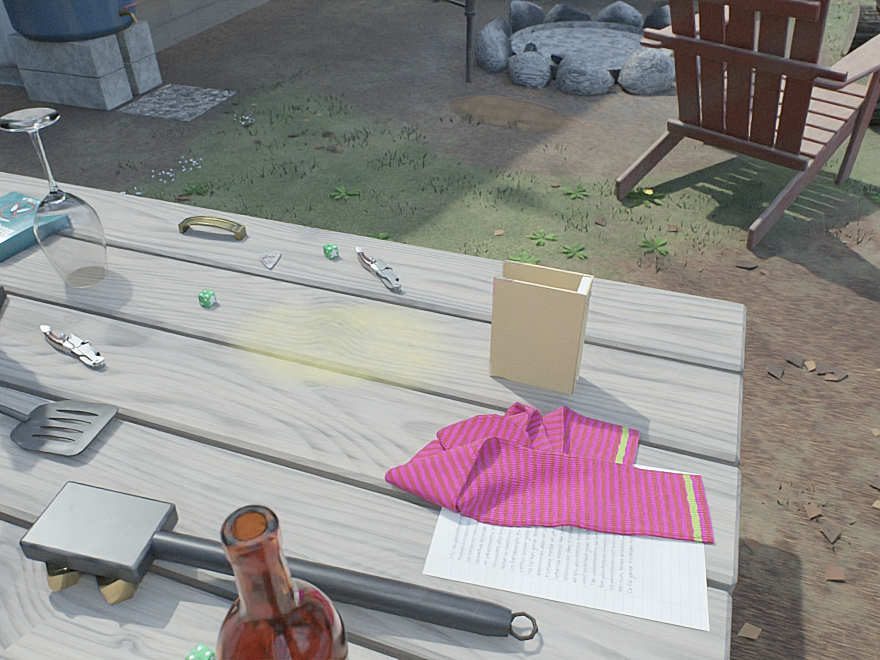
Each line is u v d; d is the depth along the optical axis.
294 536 0.659
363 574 0.591
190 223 1.088
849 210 2.664
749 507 1.592
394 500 0.691
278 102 3.622
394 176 2.935
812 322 2.125
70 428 0.760
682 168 2.963
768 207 2.432
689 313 0.924
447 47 4.326
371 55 4.218
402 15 4.919
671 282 2.300
